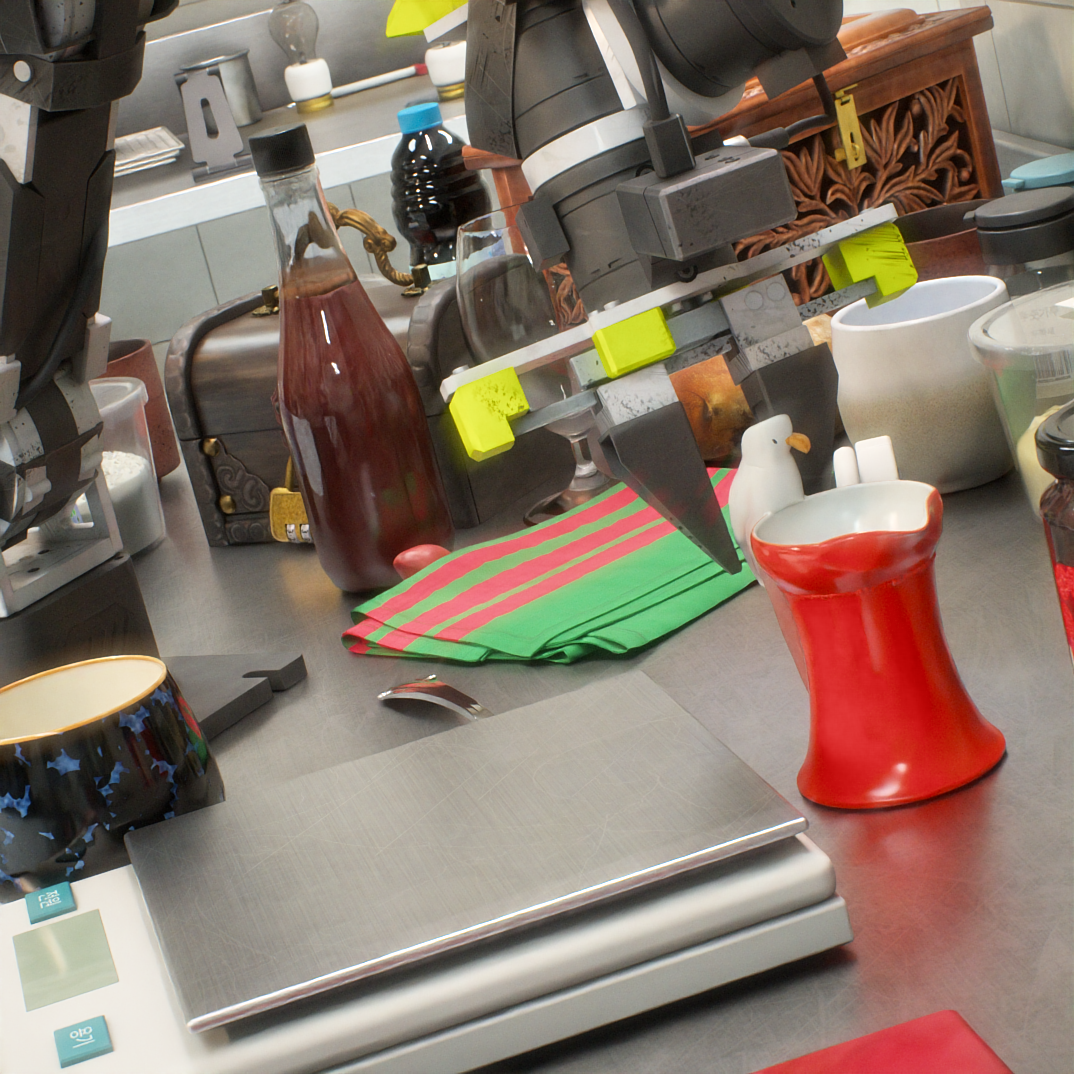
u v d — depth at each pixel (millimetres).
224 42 3560
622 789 864
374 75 3601
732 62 924
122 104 3556
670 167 891
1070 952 782
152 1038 799
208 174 3046
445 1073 792
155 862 903
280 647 1252
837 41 935
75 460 1157
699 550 1212
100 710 1020
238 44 3564
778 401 948
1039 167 1350
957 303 1260
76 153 1097
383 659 1198
